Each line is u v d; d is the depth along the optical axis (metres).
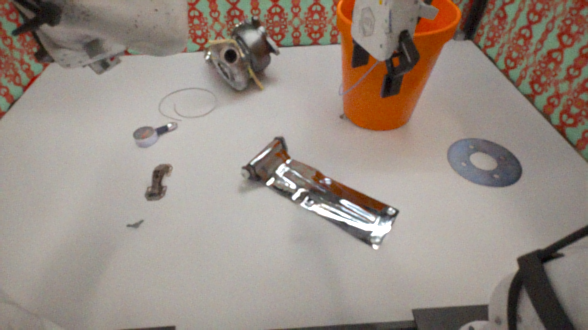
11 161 0.821
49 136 0.883
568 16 0.798
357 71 0.749
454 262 0.605
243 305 0.562
